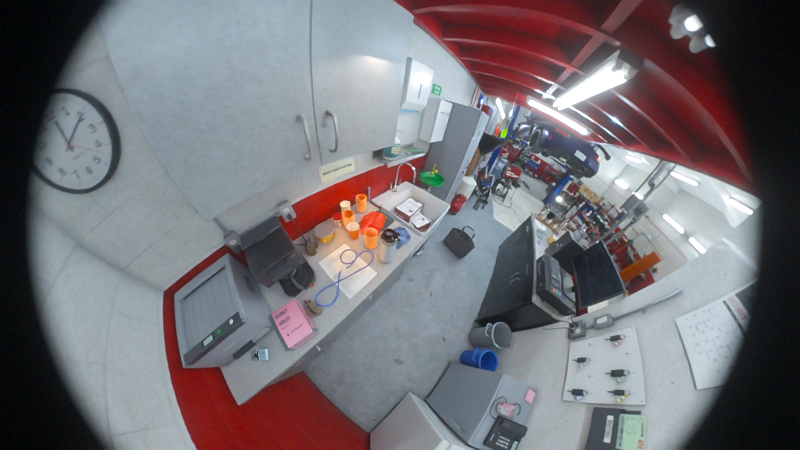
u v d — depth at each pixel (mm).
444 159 1538
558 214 3821
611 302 1302
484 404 390
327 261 785
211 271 375
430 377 958
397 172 1268
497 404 354
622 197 2515
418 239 988
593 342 263
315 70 227
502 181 3247
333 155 451
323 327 545
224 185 222
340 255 817
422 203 1624
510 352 827
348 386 835
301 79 222
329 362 961
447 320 1381
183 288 267
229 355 280
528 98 1009
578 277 607
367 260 830
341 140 437
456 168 1504
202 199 185
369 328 1256
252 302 427
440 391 752
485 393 455
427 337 1244
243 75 126
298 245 822
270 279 428
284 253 451
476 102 1862
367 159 973
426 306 1481
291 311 508
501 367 772
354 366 978
